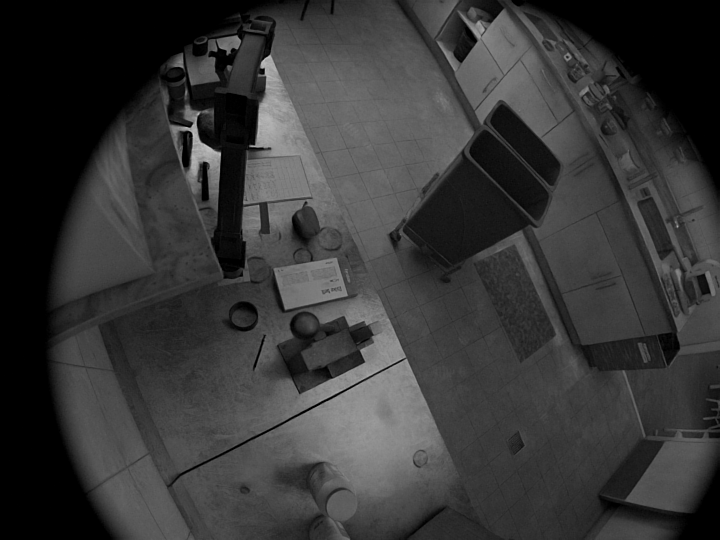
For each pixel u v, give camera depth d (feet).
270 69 3.159
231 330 2.620
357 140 6.868
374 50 7.605
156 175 0.949
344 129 6.777
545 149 5.118
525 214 4.475
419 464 3.127
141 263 0.813
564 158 6.716
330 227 3.154
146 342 2.326
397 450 3.056
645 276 6.240
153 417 2.262
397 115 7.488
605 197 6.322
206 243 0.991
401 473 3.033
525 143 5.222
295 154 3.124
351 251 3.207
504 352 7.592
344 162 6.633
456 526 2.761
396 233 6.541
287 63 6.460
